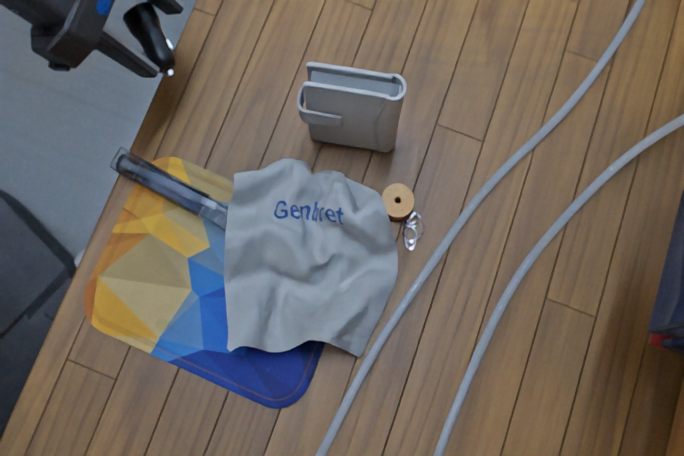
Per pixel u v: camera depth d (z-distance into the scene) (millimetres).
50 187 1480
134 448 506
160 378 517
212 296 529
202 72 574
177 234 540
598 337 529
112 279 531
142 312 526
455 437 511
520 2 592
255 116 565
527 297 535
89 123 1514
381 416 513
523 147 563
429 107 569
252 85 572
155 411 512
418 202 551
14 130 1508
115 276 532
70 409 511
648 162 561
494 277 538
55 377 516
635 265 542
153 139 560
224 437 508
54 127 1511
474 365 523
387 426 512
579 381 521
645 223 549
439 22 587
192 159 556
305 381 516
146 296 528
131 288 530
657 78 578
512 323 530
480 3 591
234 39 581
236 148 559
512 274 539
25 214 1365
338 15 587
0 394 1197
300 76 574
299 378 516
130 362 520
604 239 546
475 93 573
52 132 1508
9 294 1258
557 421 514
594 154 562
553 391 519
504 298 534
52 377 516
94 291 529
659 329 375
